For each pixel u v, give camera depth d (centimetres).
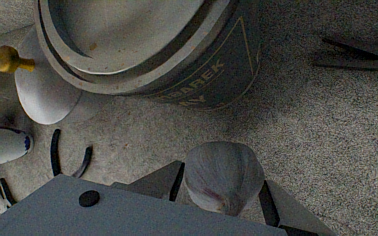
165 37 5.6
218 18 5.1
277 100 15.2
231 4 5.2
